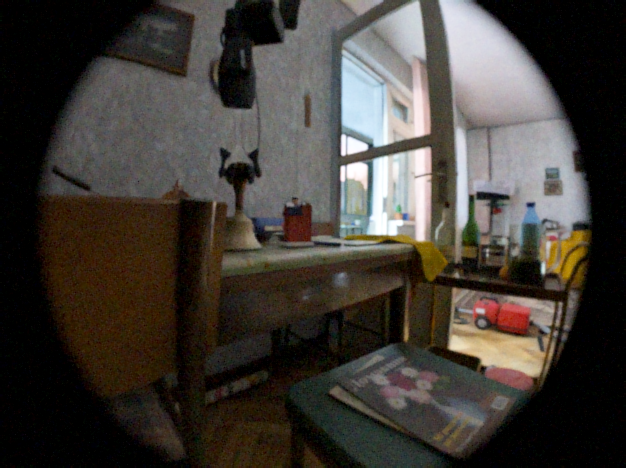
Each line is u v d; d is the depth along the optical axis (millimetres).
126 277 161
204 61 1052
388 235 653
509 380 699
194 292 194
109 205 144
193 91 1028
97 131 788
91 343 146
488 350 1421
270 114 1317
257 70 1249
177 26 937
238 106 402
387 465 287
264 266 325
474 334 1674
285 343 1352
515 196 3735
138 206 159
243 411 946
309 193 1530
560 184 3214
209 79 1075
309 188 1529
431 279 718
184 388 207
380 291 623
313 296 457
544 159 3386
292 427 444
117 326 160
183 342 199
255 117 1254
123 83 833
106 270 149
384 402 414
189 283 191
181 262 189
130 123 866
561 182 3197
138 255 165
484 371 894
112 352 159
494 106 3221
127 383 170
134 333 171
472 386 440
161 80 932
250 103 401
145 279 172
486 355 1362
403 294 711
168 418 341
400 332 717
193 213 183
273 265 335
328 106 1636
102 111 792
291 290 420
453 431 328
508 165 3801
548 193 3357
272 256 344
